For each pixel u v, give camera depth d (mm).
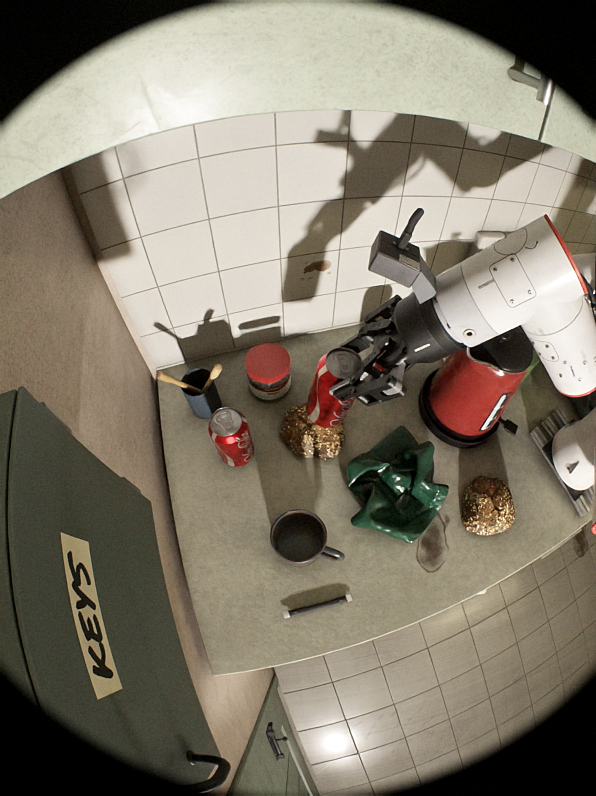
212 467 638
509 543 551
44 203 300
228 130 379
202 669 458
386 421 685
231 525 585
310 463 643
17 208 239
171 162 395
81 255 427
